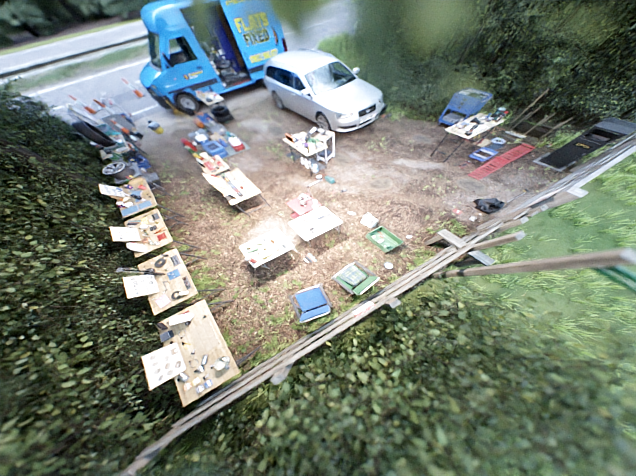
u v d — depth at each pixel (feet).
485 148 14.033
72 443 5.833
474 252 8.321
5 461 3.973
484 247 6.541
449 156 13.329
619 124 9.915
